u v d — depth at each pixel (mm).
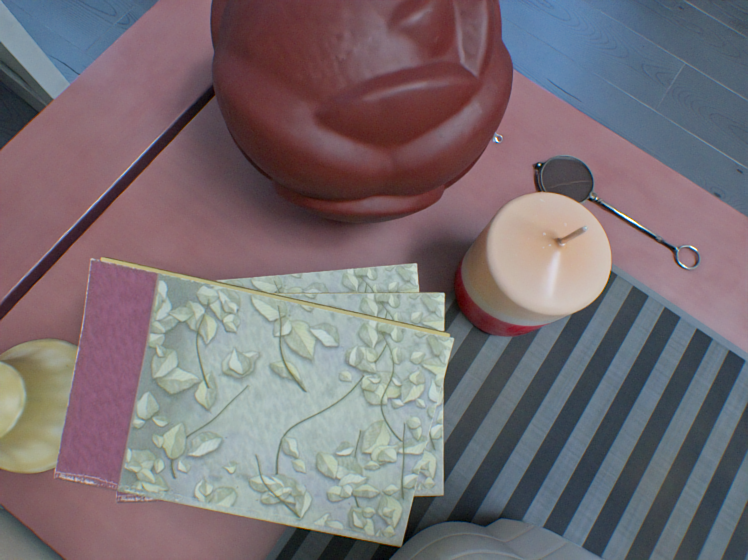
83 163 356
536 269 255
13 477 301
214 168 362
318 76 208
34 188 349
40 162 355
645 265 361
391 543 240
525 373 332
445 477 312
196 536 298
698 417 331
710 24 1384
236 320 227
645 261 362
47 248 339
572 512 311
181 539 297
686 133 1286
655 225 370
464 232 360
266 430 233
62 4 1280
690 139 1281
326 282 283
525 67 1310
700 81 1331
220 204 355
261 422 233
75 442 230
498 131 384
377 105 206
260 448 234
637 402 332
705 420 331
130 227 346
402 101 207
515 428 323
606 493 315
